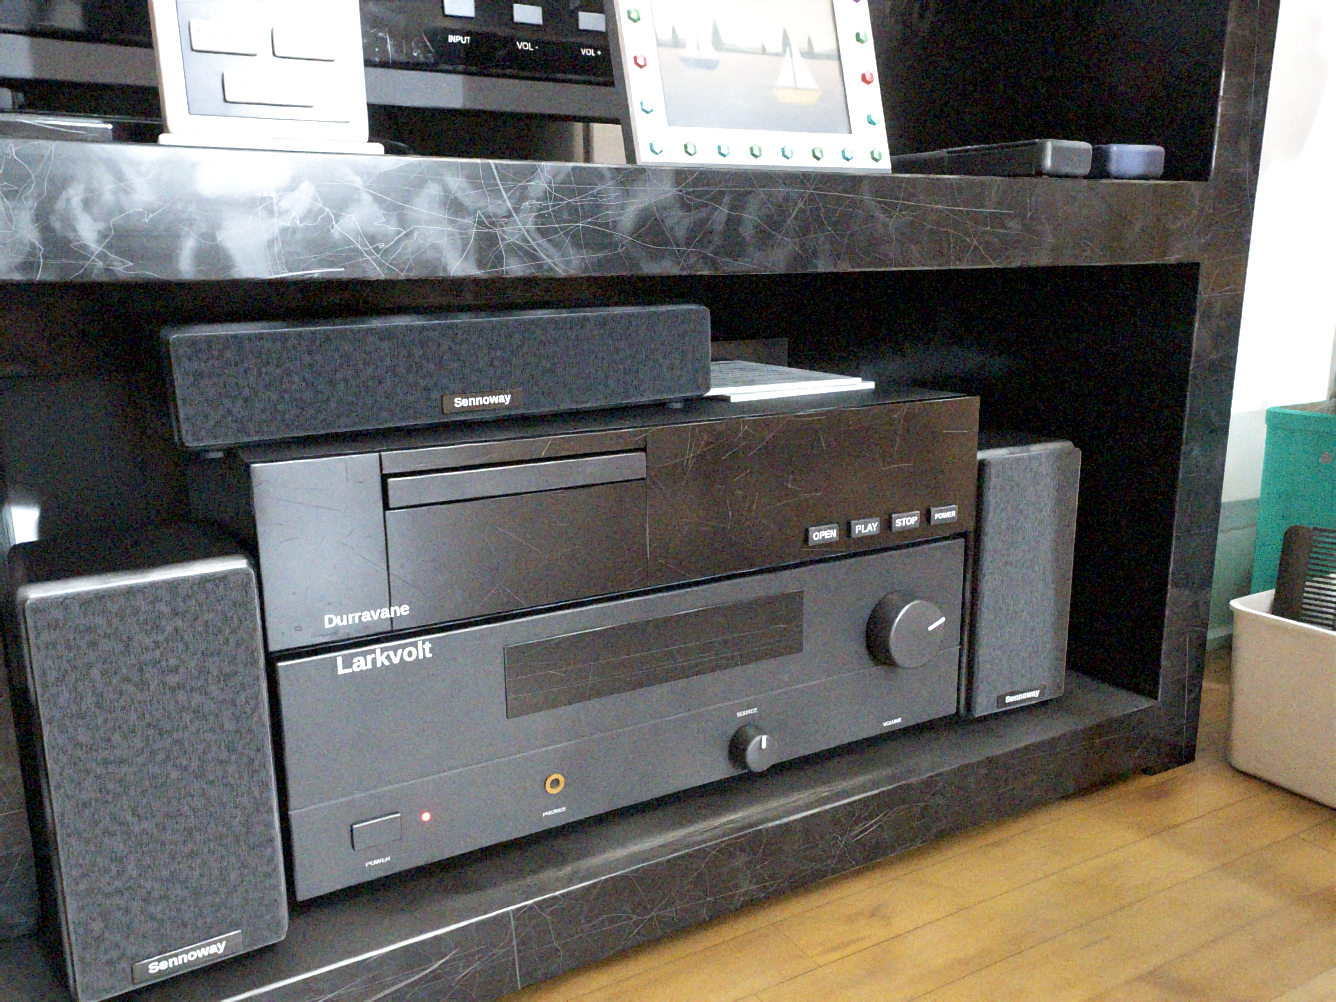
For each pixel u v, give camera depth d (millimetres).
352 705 519
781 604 636
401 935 520
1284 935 615
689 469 580
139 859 462
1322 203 1038
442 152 967
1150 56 731
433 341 538
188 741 463
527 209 477
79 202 394
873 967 587
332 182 435
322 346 511
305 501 484
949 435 667
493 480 523
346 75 455
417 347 534
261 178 422
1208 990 569
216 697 466
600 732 592
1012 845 706
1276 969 586
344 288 870
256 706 475
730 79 583
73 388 861
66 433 864
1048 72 801
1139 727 772
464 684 546
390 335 526
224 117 439
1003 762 706
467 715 550
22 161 384
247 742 476
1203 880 667
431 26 665
